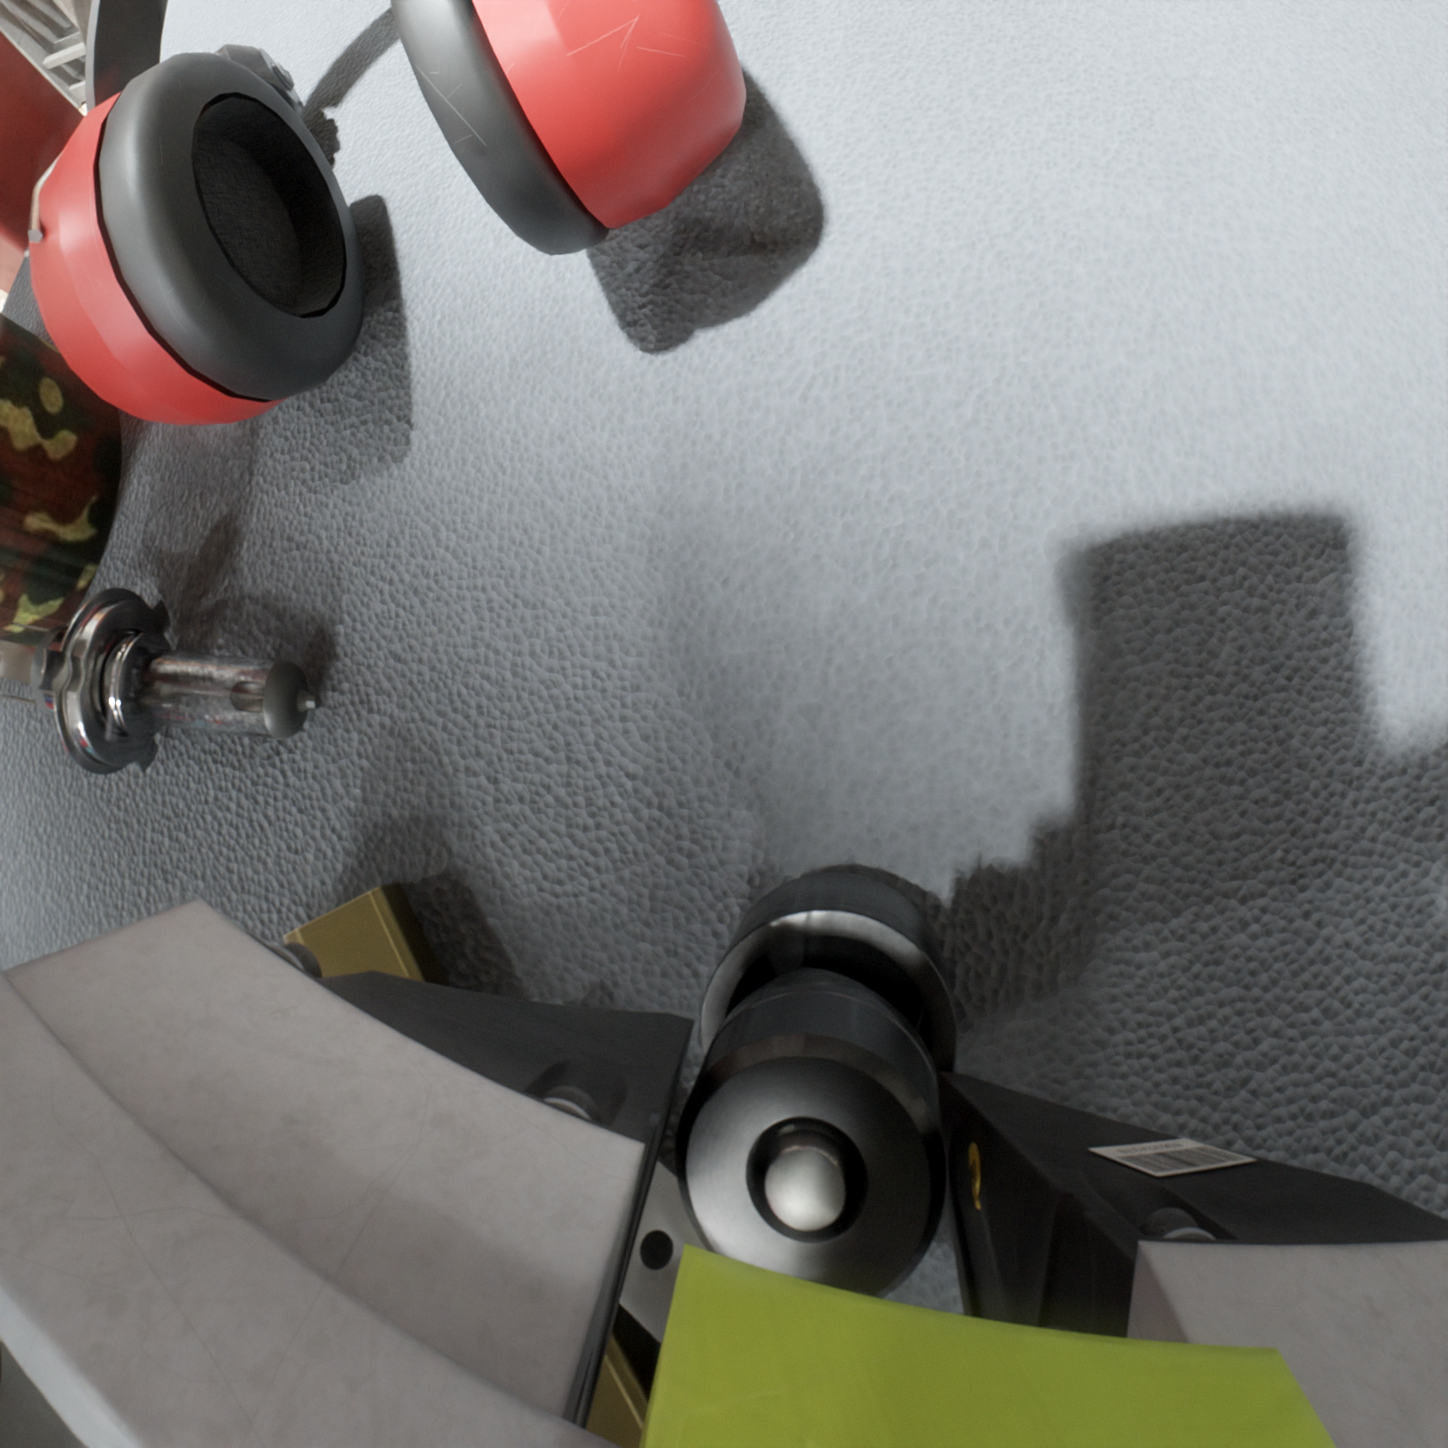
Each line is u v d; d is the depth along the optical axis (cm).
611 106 12.3
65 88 181.1
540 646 12.4
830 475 13.7
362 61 26.1
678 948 8.2
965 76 19.4
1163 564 10.7
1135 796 8.2
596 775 10.5
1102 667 9.9
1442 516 9.1
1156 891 7.0
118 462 16.5
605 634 12.4
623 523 13.9
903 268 16.3
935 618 11.3
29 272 23.1
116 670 10.1
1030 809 8.6
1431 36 15.9
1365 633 8.4
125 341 11.4
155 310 11.4
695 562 13.0
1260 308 13.2
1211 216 14.9
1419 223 12.9
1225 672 9.1
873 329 15.5
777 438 14.4
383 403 16.8
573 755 10.8
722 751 10.5
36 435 13.9
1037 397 13.6
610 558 13.4
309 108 25.1
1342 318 12.4
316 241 18.0
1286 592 9.5
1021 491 12.5
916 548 12.3
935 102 19.1
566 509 14.3
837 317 15.9
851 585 12.1
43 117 33.4
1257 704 8.5
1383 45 16.2
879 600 11.8
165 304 11.4
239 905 8.8
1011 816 8.7
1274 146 15.5
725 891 8.8
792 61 21.2
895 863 8.6
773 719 10.8
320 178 18.4
